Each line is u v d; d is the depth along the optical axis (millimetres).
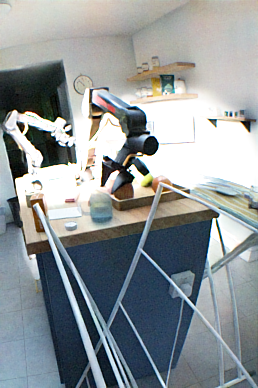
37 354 1464
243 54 972
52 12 1525
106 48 2300
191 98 1760
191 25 1269
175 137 1895
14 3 1293
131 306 874
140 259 768
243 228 1638
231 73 1173
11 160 7614
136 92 2594
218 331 957
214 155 1758
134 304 870
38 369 1368
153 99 2100
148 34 1877
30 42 2256
